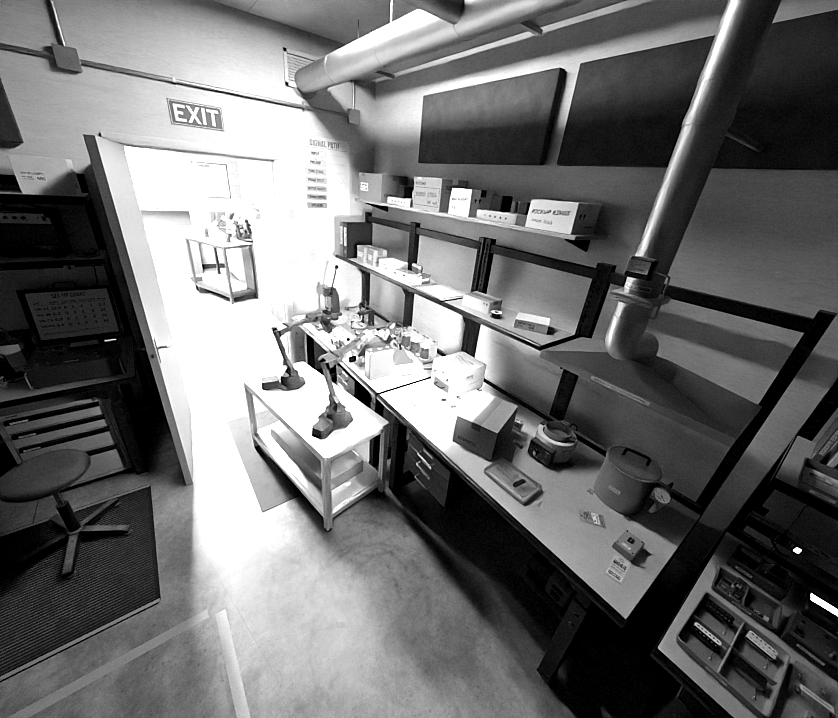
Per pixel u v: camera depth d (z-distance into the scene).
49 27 1.855
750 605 1.173
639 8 1.440
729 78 0.818
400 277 2.608
